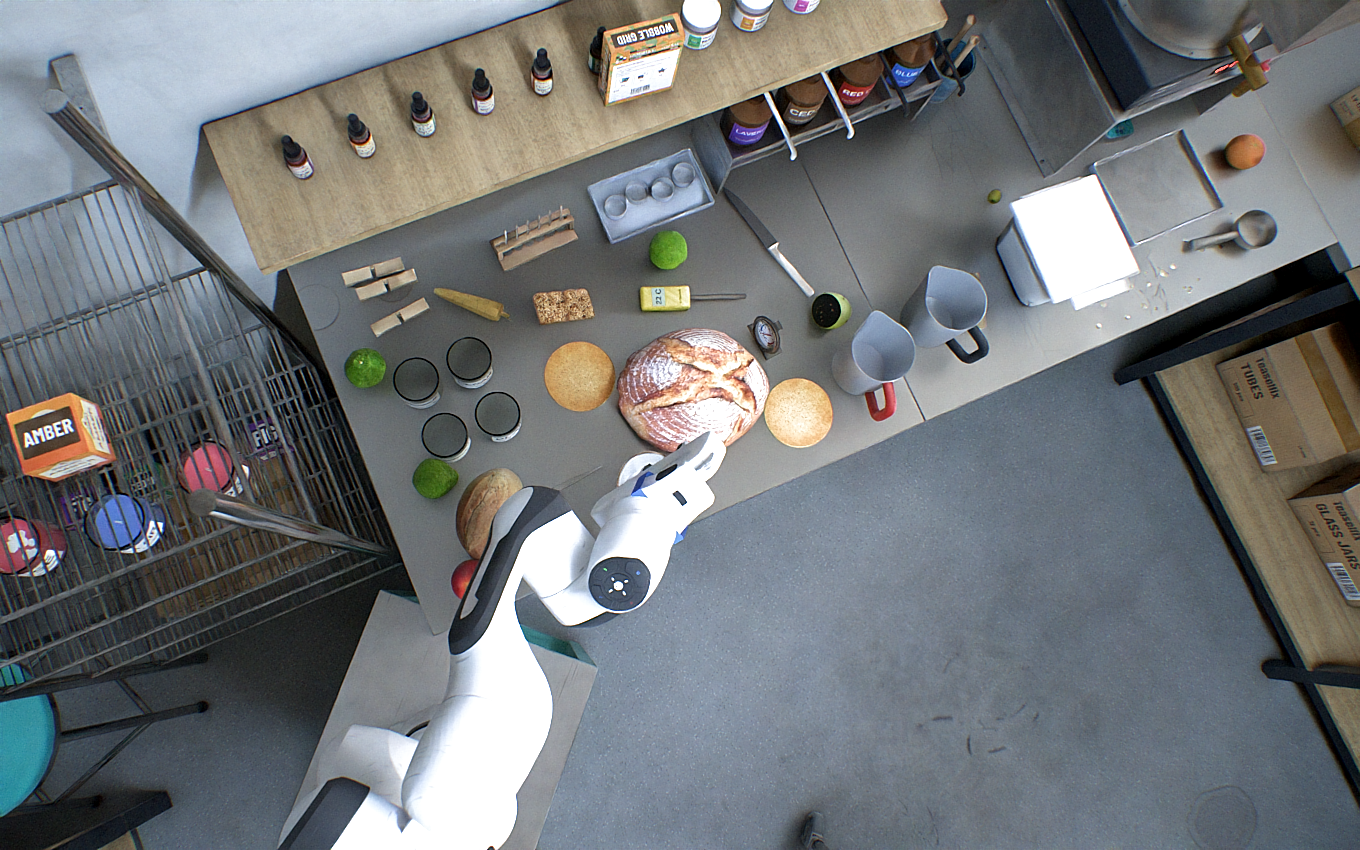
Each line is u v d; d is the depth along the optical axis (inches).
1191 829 97.90
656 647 96.11
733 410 60.51
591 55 47.36
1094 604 101.02
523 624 95.30
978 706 98.05
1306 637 94.78
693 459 47.97
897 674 97.86
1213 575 102.77
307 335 79.79
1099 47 61.89
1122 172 70.03
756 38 50.09
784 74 49.88
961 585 100.06
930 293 66.43
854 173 68.23
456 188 47.19
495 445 62.57
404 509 61.33
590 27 49.33
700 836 93.40
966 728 97.56
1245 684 101.03
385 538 95.50
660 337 62.82
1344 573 94.15
